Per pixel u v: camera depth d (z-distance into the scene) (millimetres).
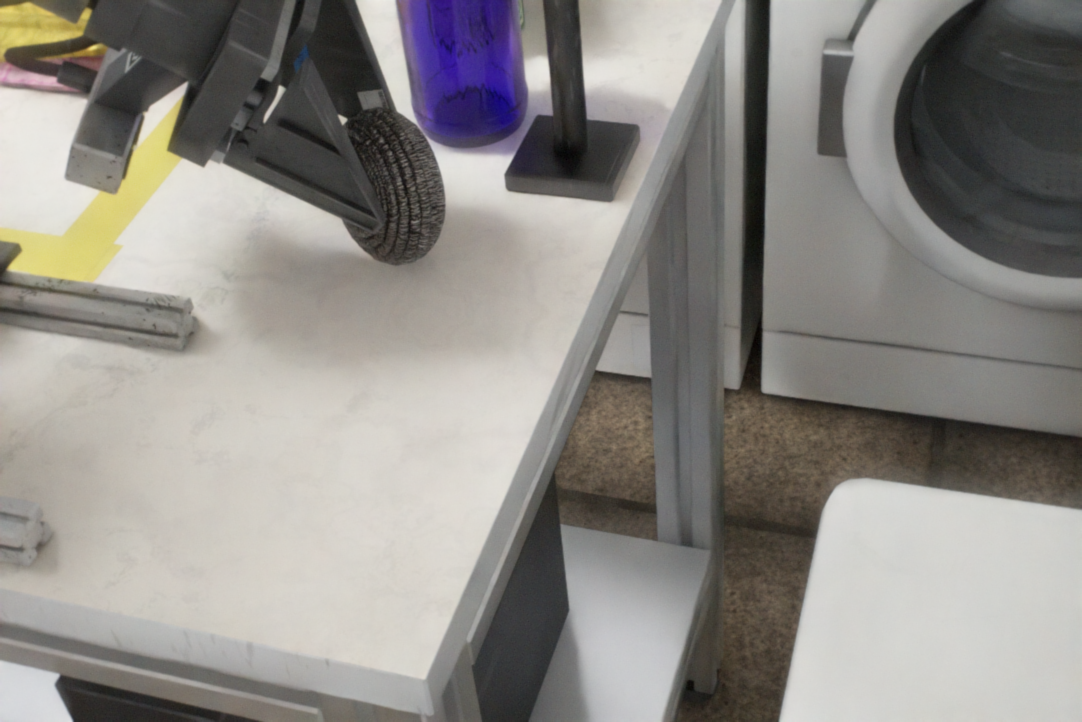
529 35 911
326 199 699
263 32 634
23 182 834
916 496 509
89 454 664
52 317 727
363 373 690
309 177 689
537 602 1151
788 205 1559
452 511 620
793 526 1624
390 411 669
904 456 1683
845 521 505
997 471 1655
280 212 792
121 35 639
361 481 638
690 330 1131
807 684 458
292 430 665
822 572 492
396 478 637
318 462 648
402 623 578
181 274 758
